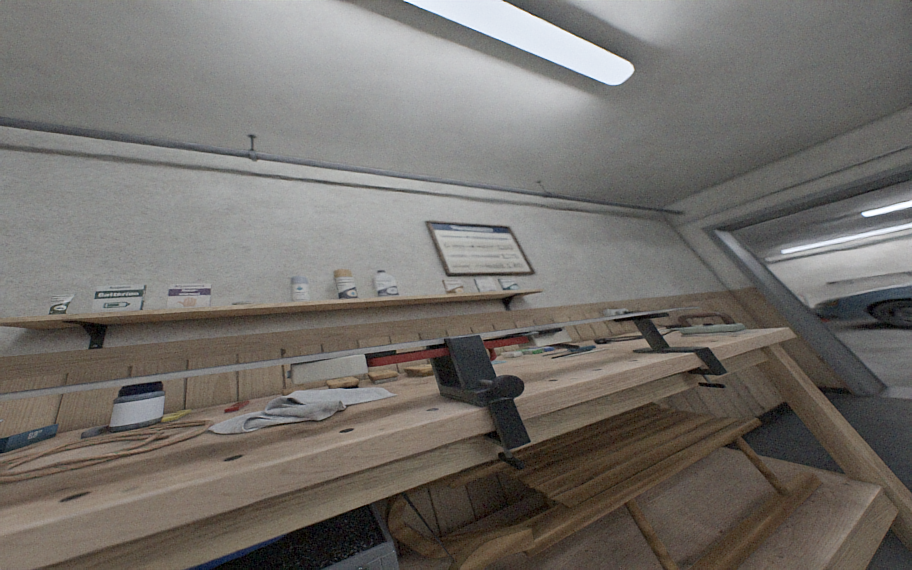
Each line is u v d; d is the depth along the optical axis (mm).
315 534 483
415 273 1265
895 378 2007
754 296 2154
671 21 937
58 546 233
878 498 714
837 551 579
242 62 899
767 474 749
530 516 764
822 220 3920
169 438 469
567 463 751
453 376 553
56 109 977
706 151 1766
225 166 1215
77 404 689
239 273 993
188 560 291
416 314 1154
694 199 2416
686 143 1652
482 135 1371
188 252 971
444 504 841
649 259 2097
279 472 305
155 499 265
